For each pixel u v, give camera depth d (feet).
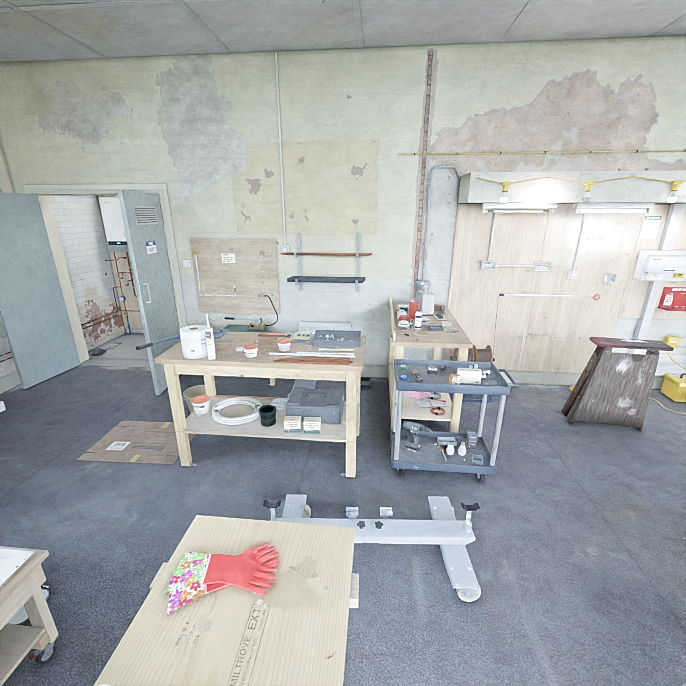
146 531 7.488
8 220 12.452
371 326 13.797
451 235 12.461
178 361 8.292
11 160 13.038
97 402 12.528
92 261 17.175
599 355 10.298
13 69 12.058
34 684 5.069
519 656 5.391
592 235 11.988
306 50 11.112
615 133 11.059
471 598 6.134
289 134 11.913
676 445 10.248
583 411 10.978
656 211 11.584
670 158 11.136
